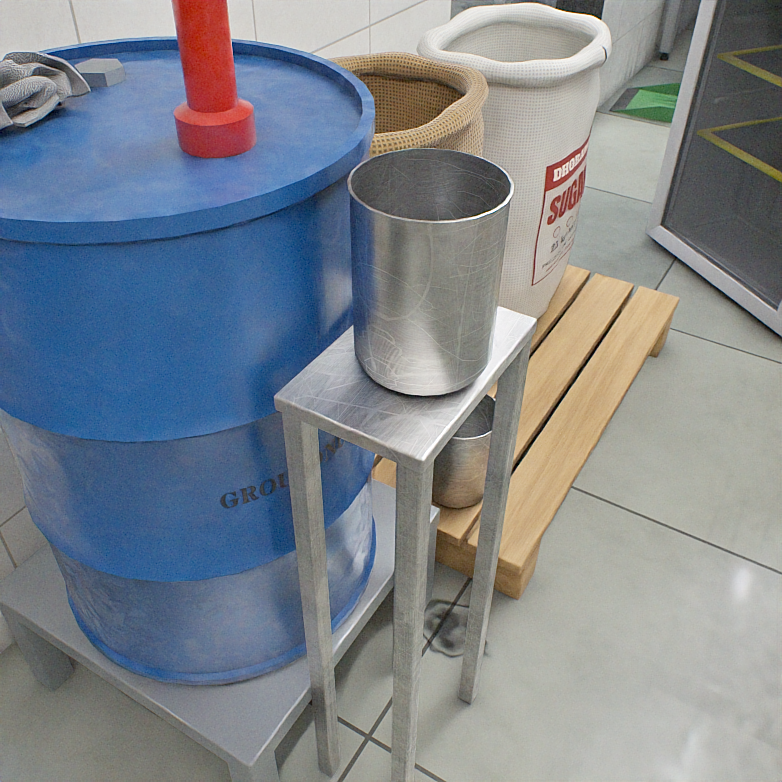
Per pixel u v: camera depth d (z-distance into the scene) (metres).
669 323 1.617
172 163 0.589
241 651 0.837
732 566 1.238
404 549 0.621
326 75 0.734
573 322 1.552
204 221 0.520
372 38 1.380
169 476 0.657
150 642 0.820
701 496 1.349
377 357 0.581
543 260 1.408
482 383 0.610
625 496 1.347
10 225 0.505
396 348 0.565
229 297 0.568
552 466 1.253
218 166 0.586
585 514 1.315
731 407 1.524
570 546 1.264
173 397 0.606
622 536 1.281
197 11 0.541
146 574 0.737
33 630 0.939
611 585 1.208
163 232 0.514
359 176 0.558
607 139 2.490
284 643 0.859
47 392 0.609
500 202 0.564
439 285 0.526
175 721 0.842
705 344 1.677
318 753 0.960
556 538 1.276
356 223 0.531
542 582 1.211
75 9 0.866
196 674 0.851
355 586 0.927
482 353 0.588
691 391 1.559
